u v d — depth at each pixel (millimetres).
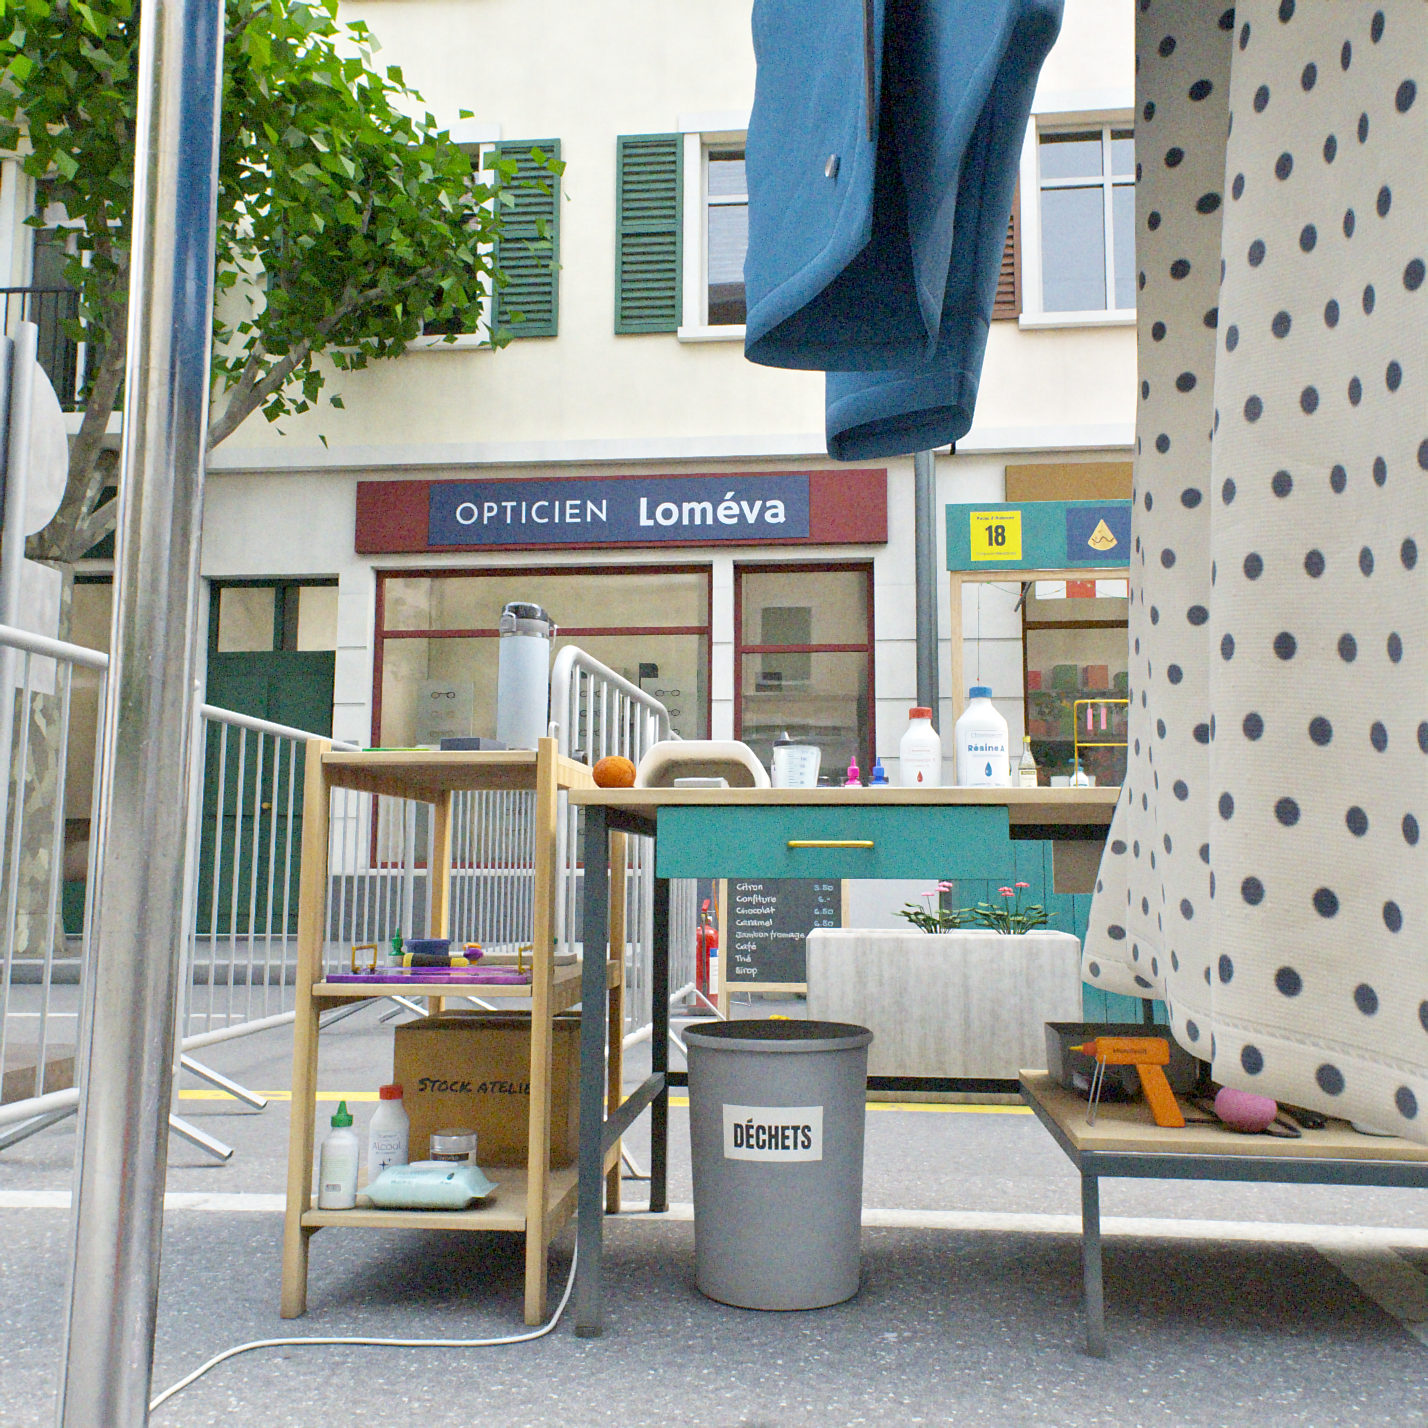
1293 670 323
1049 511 5431
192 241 430
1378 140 306
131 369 422
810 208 564
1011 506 5448
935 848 1839
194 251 430
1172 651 468
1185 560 465
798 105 583
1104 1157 1787
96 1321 385
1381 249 304
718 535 10333
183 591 418
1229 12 463
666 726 3932
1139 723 512
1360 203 313
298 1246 1912
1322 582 319
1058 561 5403
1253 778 327
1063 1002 3693
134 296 425
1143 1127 1894
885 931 4117
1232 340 344
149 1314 395
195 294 429
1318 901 314
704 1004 5986
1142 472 486
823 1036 2202
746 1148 1950
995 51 421
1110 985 632
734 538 10317
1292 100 335
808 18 579
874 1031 3733
